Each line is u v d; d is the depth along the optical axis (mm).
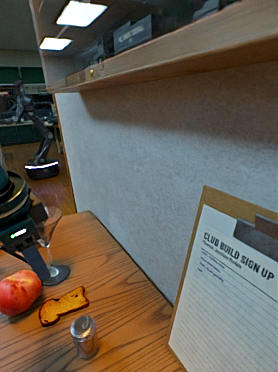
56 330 452
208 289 324
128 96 462
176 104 342
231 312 292
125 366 386
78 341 381
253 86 233
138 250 625
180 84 324
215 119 285
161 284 549
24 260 626
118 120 530
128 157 533
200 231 335
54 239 754
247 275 272
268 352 252
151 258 562
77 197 1194
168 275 505
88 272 602
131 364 389
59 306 495
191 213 376
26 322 472
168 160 396
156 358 396
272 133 228
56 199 2940
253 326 266
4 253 695
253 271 265
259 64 222
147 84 394
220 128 282
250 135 249
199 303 339
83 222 852
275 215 243
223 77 261
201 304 336
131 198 578
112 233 801
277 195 240
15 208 253
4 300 450
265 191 250
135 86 429
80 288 540
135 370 380
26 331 453
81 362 395
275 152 230
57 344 426
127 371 379
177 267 461
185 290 365
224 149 285
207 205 324
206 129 302
